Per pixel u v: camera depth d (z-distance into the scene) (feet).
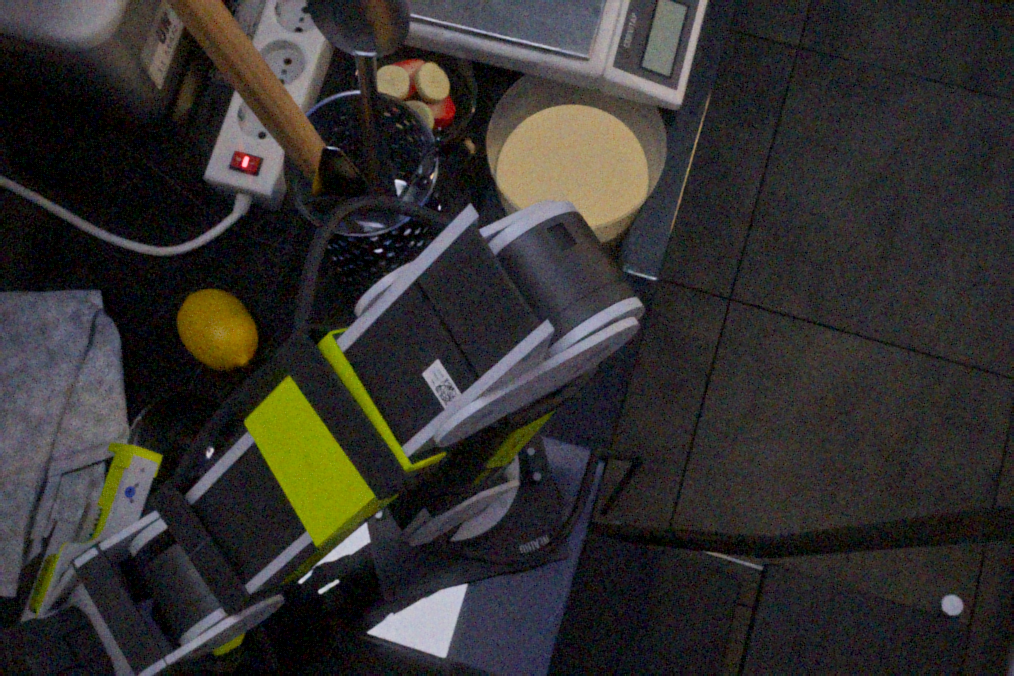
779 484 5.828
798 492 5.817
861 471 5.835
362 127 2.785
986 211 6.145
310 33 3.051
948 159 6.217
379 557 2.809
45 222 3.083
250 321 2.876
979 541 2.766
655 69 3.046
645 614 4.918
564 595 2.829
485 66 3.166
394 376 1.618
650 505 5.815
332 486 1.708
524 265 1.636
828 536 3.589
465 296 1.519
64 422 2.872
